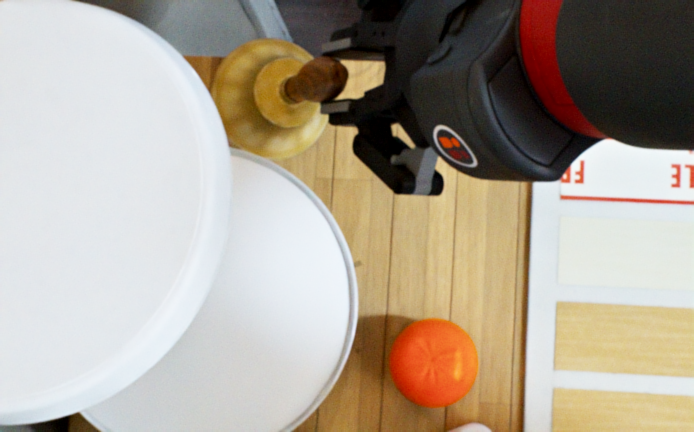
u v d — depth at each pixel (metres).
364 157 0.625
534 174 0.470
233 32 1.428
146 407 0.732
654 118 0.414
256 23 1.529
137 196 0.490
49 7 0.517
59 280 0.487
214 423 0.736
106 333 0.479
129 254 0.485
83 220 0.492
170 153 0.492
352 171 0.865
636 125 0.425
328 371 0.749
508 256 0.844
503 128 0.459
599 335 0.823
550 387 0.821
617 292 0.827
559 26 0.430
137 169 0.493
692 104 0.397
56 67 0.510
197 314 0.745
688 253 0.826
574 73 0.430
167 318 0.479
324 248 0.761
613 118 0.430
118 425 0.729
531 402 0.821
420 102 0.491
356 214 0.859
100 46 0.508
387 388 0.837
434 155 0.591
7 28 0.518
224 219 0.493
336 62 0.648
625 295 0.826
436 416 0.831
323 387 0.747
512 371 0.831
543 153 0.469
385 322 0.845
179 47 1.179
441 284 0.845
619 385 0.817
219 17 1.349
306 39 1.827
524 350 0.833
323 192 0.864
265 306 0.750
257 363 0.744
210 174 0.488
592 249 0.833
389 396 0.836
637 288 0.826
